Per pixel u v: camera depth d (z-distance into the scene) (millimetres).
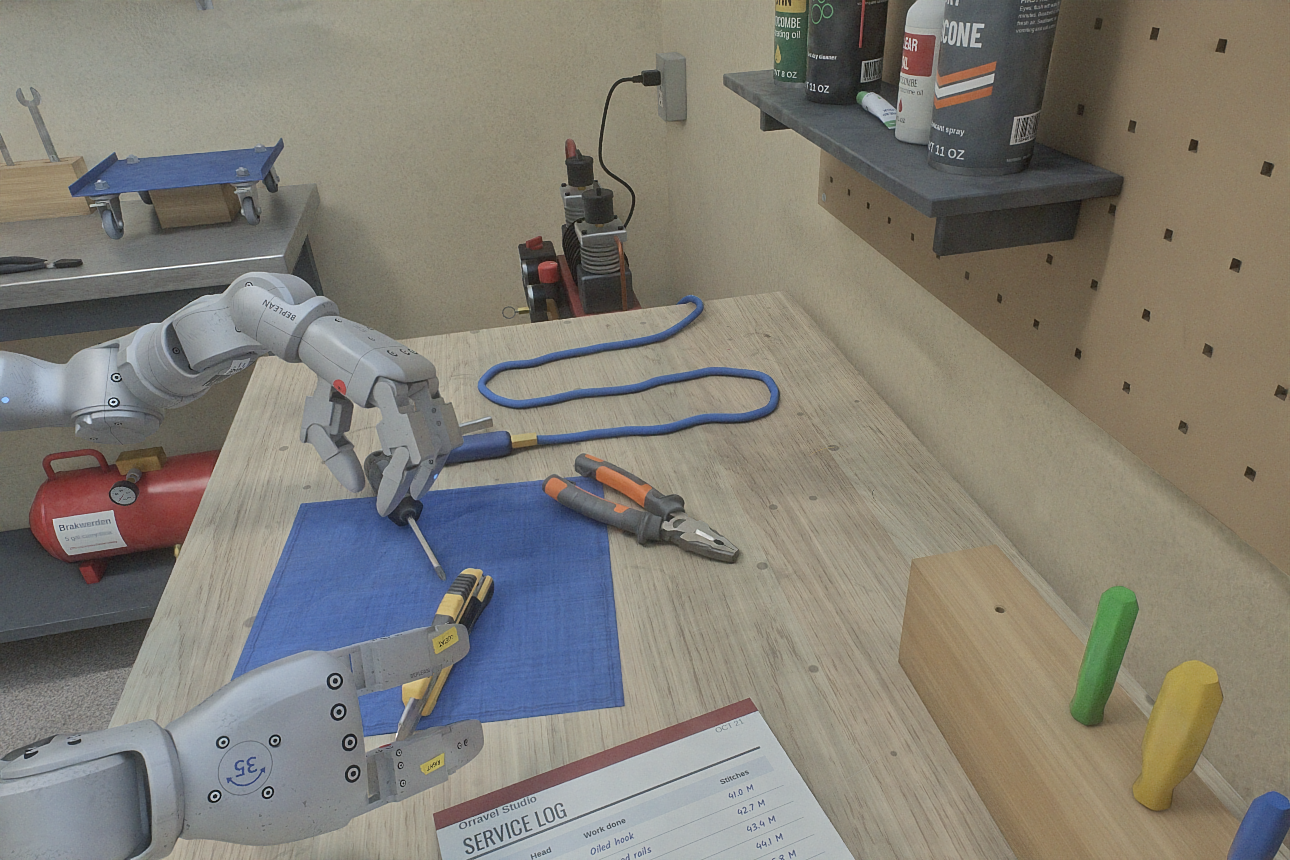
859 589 689
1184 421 522
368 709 608
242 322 634
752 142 1328
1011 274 673
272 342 633
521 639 659
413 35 1723
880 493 796
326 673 435
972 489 824
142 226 1592
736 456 859
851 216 952
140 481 1771
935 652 560
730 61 1378
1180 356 517
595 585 706
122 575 1849
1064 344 622
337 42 1703
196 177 1516
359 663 474
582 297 1522
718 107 1483
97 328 1470
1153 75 507
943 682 555
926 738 568
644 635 658
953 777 542
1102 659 431
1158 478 581
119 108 1687
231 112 1728
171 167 1584
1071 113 580
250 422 962
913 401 919
